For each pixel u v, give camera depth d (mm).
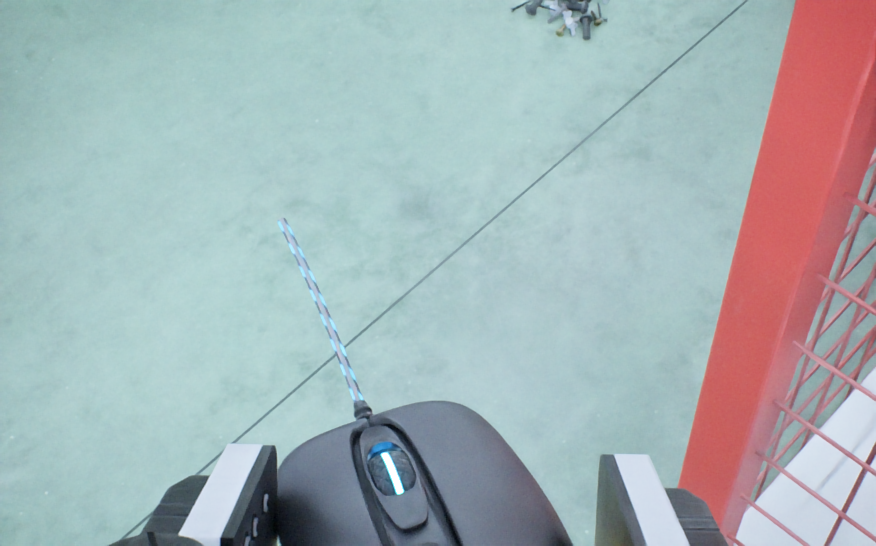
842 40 382
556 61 1840
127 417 1529
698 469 634
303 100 1820
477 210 1687
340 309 1606
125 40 1910
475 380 1535
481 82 1823
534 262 1633
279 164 1752
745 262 492
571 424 1494
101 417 1531
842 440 781
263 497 171
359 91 1825
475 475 180
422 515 173
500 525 172
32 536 1445
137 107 1828
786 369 550
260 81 1846
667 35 1860
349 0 1937
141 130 1802
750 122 1754
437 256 1646
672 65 1824
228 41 1898
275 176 1739
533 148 1746
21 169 1770
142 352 1583
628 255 1632
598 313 1583
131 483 1478
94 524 1450
